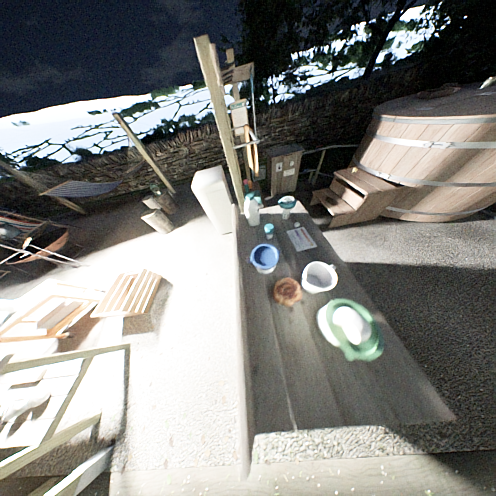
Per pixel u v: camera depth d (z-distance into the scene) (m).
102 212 3.457
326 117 3.295
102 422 0.882
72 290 1.761
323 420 0.264
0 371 0.608
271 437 0.719
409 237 1.338
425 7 22.710
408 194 1.253
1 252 2.435
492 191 1.017
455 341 0.820
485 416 0.643
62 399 0.768
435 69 2.804
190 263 1.675
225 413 0.806
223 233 1.884
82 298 1.272
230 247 1.727
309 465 0.646
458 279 1.027
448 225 1.343
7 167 2.514
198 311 1.251
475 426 0.631
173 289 1.467
